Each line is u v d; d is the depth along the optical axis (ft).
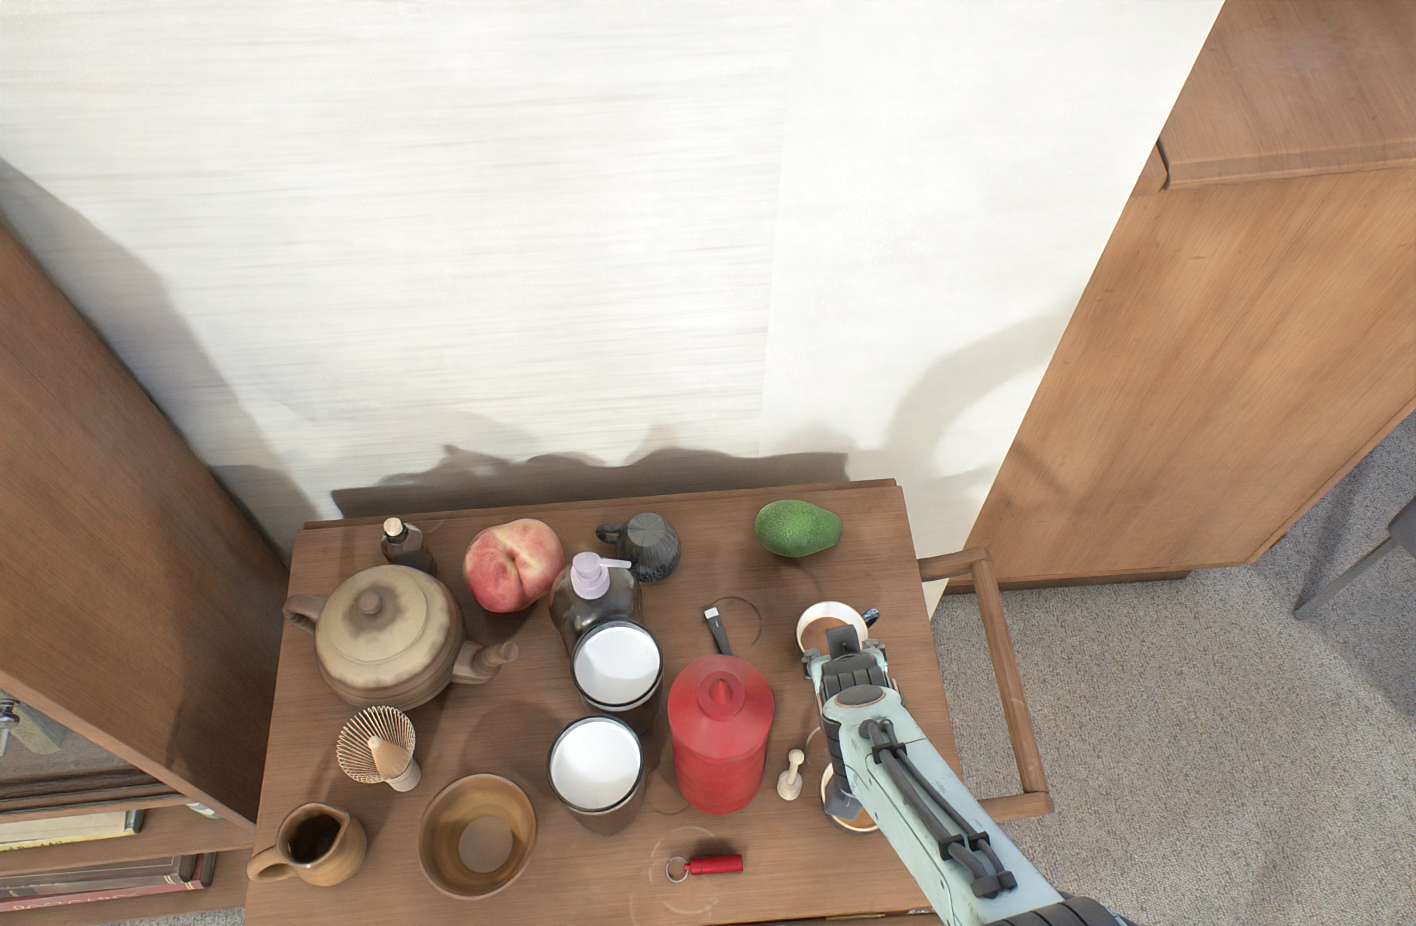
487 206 2.753
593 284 3.035
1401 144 3.197
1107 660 5.778
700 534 3.612
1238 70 3.352
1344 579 5.452
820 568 3.543
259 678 3.923
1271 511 5.185
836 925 3.077
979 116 2.629
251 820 3.788
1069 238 3.031
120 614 3.005
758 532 3.466
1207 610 5.909
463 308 3.085
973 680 5.732
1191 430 4.482
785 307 3.187
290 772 3.252
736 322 3.230
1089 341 3.887
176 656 3.308
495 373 3.362
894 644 3.410
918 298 3.201
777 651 3.405
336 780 3.237
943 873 1.695
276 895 3.087
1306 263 3.616
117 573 3.003
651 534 3.420
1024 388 3.663
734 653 3.404
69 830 4.309
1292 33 3.420
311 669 3.407
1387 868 5.276
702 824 3.152
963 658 5.792
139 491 3.154
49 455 2.731
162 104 2.440
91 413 2.936
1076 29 2.445
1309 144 3.198
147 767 3.173
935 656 3.391
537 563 3.313
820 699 2.341
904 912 3.926
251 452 3.649
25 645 2.583
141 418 3.200
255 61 2.358
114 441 3.040
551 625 3.461
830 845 3.118
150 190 2.647
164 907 4.998
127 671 3.022
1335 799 5.428
